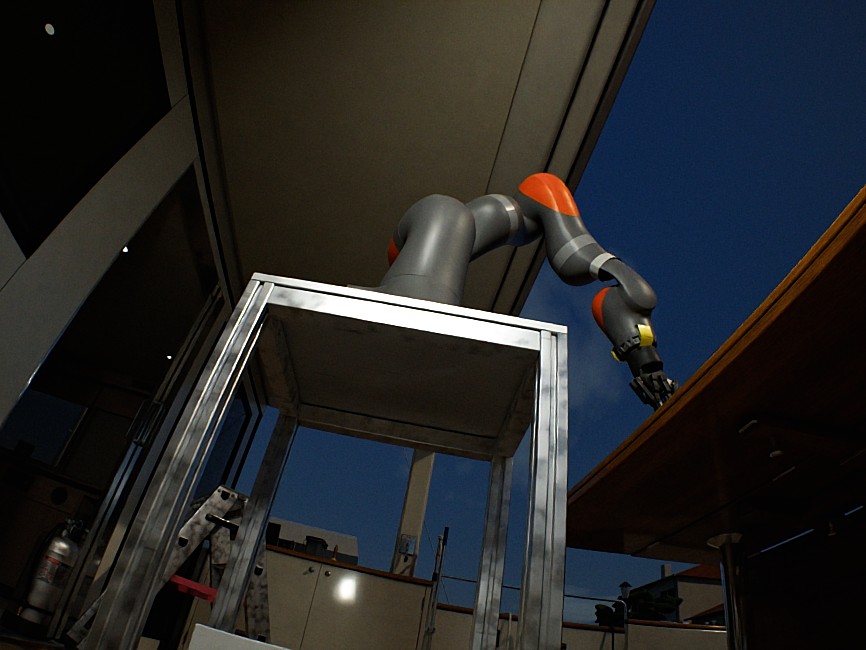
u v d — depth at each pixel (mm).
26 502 2666
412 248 946
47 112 1874
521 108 1815
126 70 1691
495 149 1964
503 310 2808
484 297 2679
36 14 1503
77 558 1734
